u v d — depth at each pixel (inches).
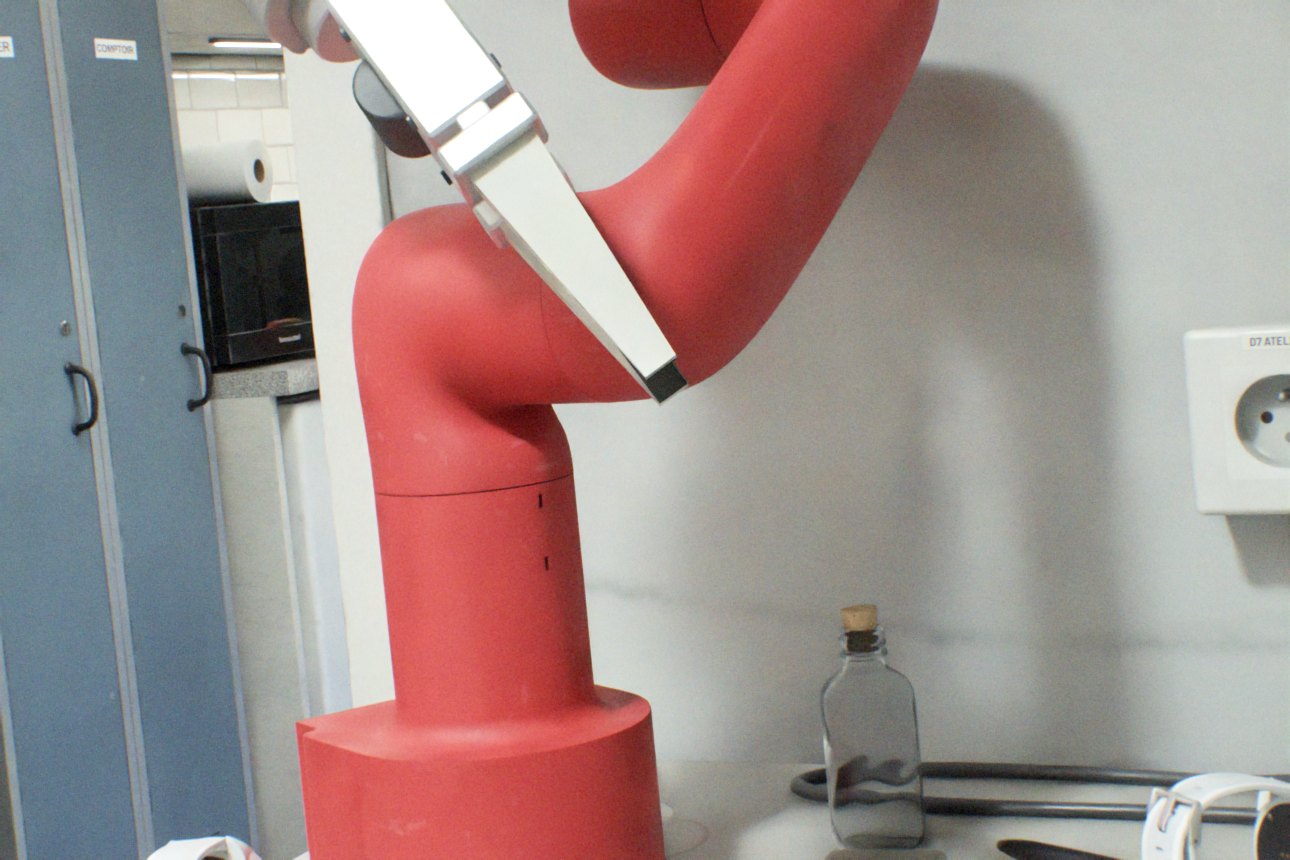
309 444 151.65
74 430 137.70
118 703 140.54
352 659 50.02
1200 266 41.44
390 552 36.34
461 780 35.11
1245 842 37.55
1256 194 40.86
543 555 36.00
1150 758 43.01
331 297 49.06
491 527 35.60
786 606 45.84
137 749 141.95
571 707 36.44
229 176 156.58
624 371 33.54
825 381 44.86
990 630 44.05
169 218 146.55
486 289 34.31
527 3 46.62
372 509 49.30
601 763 35.71
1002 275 43.04
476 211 32.89
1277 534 41.46
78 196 139.03
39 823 134.12
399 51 30.99
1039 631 43.63
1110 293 42.21
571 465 36.84
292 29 33.20
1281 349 39.46
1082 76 41.92
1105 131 41.87
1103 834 38.63
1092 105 41.91
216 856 34.46
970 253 43.26
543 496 35.99
